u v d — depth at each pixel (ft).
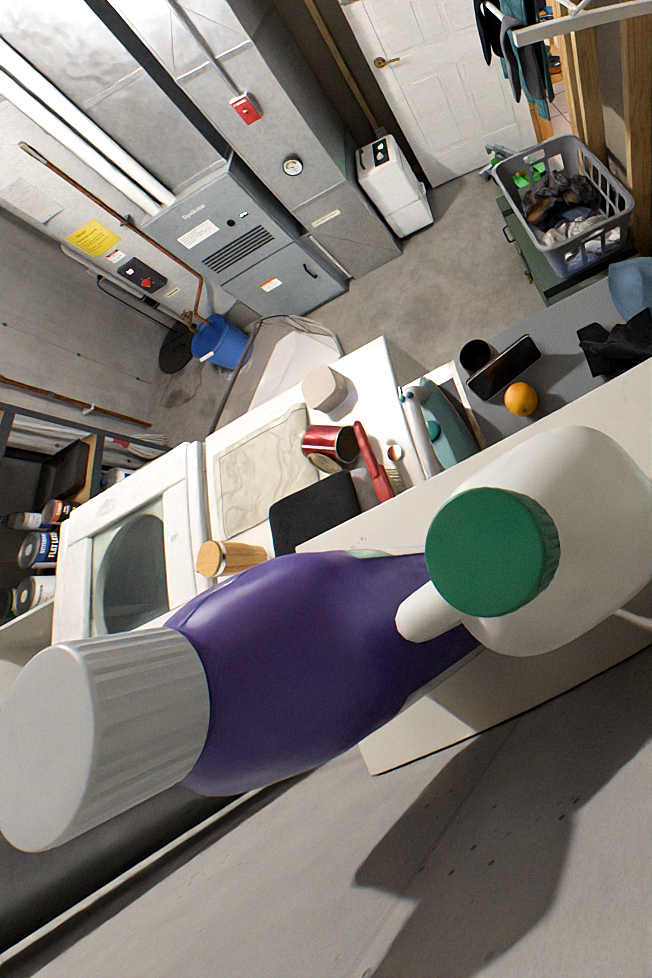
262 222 4.685
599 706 0.674
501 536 0.342
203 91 3.178
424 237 7.444
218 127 3.573
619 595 0.482
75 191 2.870
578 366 2.639
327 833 0.414
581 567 0.426
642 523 0.524
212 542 1.671
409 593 0.601
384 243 6.762
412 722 0.748
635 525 0.513
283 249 5.223
